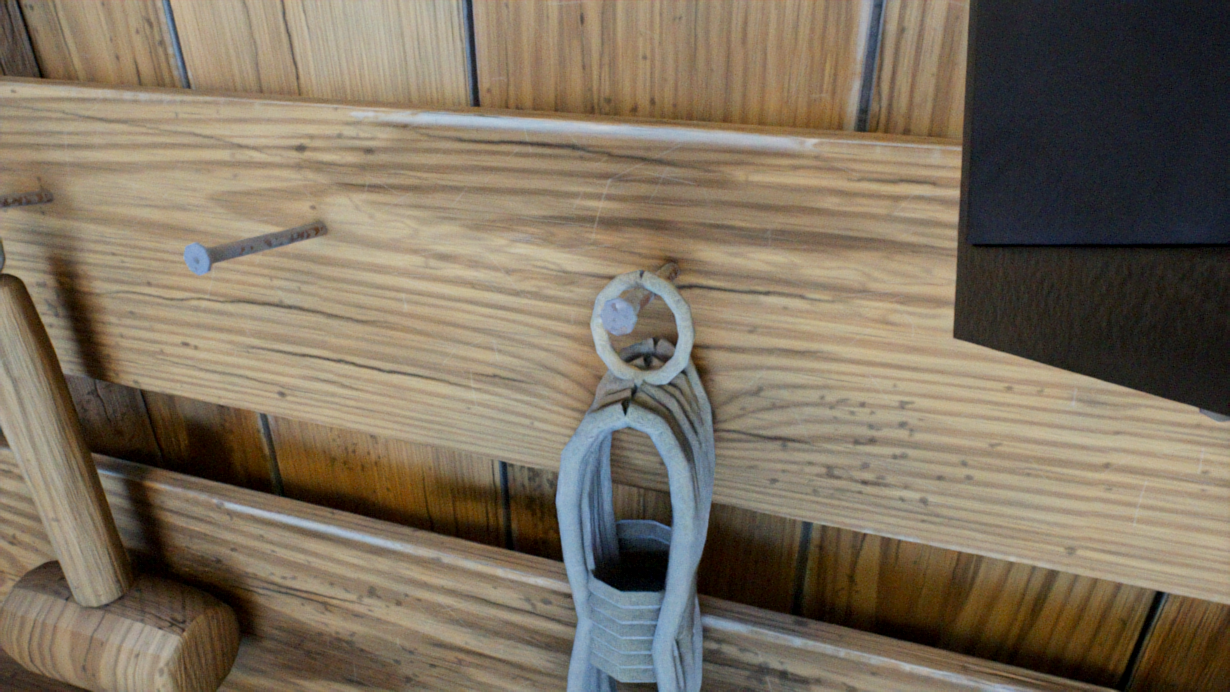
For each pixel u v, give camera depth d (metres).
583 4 0.283
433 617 0.335
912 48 0.256
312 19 0.318
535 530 0.401
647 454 0.263
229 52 0.337
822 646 0.276
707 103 0.284
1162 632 0.317
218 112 0.258
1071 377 0.209
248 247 0.231
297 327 0.288
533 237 0.242
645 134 0.217
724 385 0.243
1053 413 0.215
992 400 0.219
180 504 0.357
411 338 0.274
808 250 0.217
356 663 0.367
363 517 0.337
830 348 0.227
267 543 0.349
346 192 0.256
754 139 0.209
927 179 0.199
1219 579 0.221
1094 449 0.216
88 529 0.322
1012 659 0.345
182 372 0.318
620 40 0.284
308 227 0.257
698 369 0.244
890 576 0.346
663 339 0.226
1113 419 0.211
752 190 0.215
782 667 0.286
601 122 0.221
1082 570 0.232
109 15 0.348
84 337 0.328
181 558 0.375
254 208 0.271
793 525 0.351
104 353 0.328
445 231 0.251
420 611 0.336
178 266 0.293
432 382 0.279
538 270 0.246
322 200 0.260
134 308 0.311
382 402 0.291
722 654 0.292
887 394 0.228
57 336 0.333
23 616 0.342
